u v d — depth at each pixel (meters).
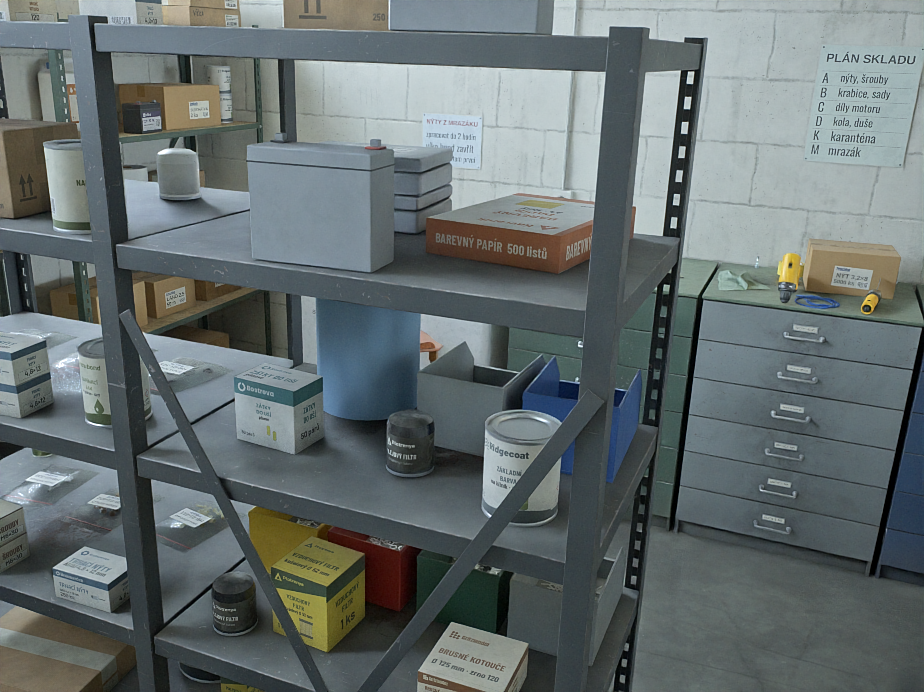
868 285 3.218
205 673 1.899
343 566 1.478
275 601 1.345
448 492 1.298
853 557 3.256
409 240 1.355
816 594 3.156
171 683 1.902
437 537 1.198
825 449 3.180
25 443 1.475
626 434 1.414
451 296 1.082
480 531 1.155
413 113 4.074
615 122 0.941
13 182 1.401
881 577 3.273
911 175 3.357
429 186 1.412
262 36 1.079
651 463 1.577
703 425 3.332
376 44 1.024
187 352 1.845
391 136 4.151
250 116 4.421
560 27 3.703
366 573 1.583
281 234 1.174
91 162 1.238
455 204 4.125
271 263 1.187
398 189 1.382
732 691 2.660
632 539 1.637
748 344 3.177
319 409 1.440
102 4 1.615
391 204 1.180
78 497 1.934
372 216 1.126
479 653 1.375
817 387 3.127
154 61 4.219
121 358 1.327
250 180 1.165
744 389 3.231
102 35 1.172
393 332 1.500
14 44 1.234
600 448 1.060
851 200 3.462
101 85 1.207
